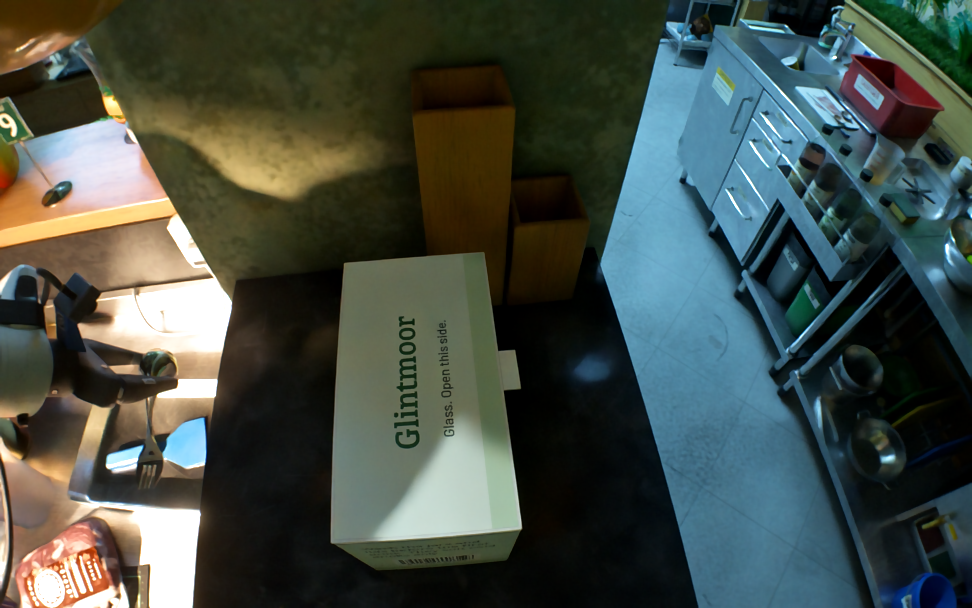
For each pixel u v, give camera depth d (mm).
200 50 316
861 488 1371
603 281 525
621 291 2042
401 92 375
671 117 2818
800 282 1690
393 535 255
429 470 277
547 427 431
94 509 655
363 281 355
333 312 501
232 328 490
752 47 1682
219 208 444
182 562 622
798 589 1341
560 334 487
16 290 331
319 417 435
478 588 354
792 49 1807
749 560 1411
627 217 2297
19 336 315
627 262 2134
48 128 1631
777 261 1773
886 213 1138
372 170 436
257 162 409
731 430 1680
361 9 315
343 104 377
